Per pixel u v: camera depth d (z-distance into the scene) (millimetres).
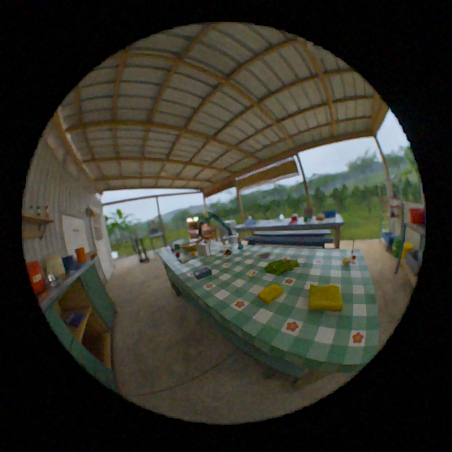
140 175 2952
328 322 179
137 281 2040
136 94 605
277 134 2011
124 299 1319
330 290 288
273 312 329
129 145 1589
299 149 2166
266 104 1166
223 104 1205
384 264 512
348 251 485
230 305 424
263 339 226
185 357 527
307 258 635
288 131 1843
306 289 382
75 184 973
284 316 292
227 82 715
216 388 228
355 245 1449
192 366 437
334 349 80
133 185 3612
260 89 873
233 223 3706
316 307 250
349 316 143
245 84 806
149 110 997
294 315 279
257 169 3271
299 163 2286
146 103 830
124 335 599
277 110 1265
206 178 4620
